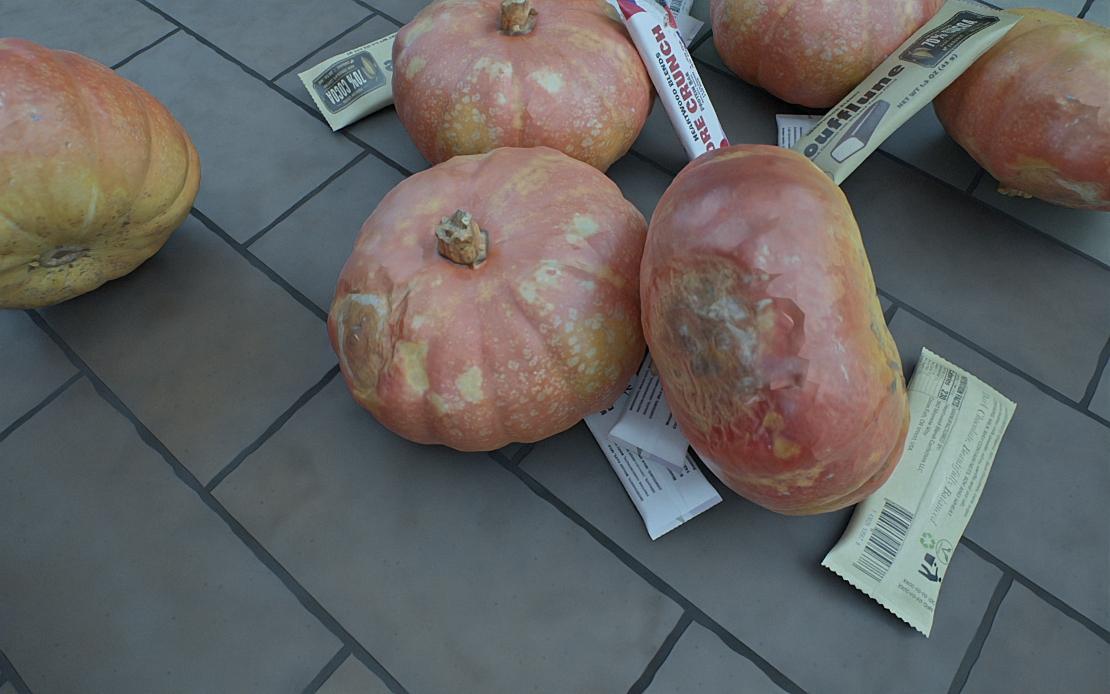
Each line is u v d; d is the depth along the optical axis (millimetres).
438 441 336
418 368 312
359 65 514
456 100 404
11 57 298
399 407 317
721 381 256
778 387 245
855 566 334
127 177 343
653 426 358
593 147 414
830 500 278
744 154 298
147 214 374
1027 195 462
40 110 300
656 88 437
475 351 308
